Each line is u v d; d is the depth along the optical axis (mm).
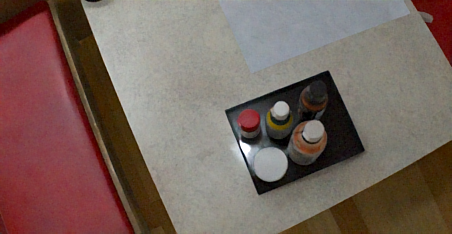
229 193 971
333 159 967
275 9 1057
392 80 1001
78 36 1806
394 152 965
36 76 1368
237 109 1005
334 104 994
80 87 1402
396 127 977
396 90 995
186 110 1017
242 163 983
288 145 946
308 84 1008
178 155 996
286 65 1025
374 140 974
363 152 970
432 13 1324
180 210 969
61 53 1386
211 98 1019
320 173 967
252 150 984
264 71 1025
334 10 1047
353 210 1621
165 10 1076
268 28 1047
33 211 1273
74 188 1279
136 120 1020
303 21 1045
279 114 832
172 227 1652
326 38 1032
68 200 1274
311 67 1020
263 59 1031
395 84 998
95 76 1804
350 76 1009
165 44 1056
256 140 988
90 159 1293
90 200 1269
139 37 1065
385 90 997
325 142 831
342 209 1625
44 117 1332
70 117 1325
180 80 1034
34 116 1335
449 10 1322
